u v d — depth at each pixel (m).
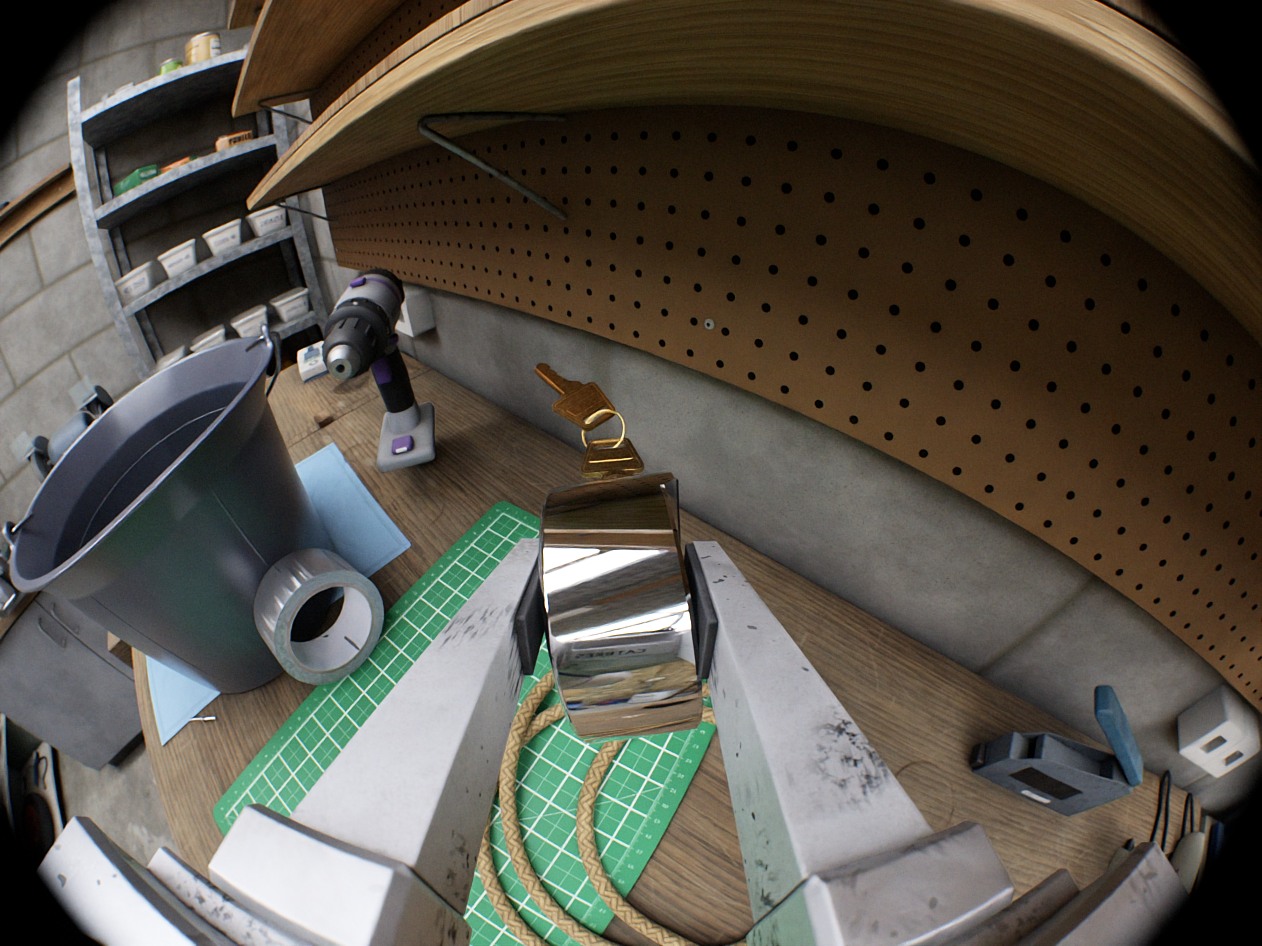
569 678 0.075
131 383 0.684
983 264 0.137
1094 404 0.122
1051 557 0.202
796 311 0.224
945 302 0.162
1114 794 0.102
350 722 0.250
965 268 0.145
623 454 0.167
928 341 0.179
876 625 0.333
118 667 0.526
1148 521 0.110
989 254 0.132
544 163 0.269
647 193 0.237
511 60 0.092
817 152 0.160
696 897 0.178
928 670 0.292
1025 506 0.176
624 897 0.177
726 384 0.338
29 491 0.371
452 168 0.331
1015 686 0.262
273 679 0.265
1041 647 0.230
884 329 0.194
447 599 0.347
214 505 0.186
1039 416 0.150
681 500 0.457
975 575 0.259
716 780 0.243
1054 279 0.113
